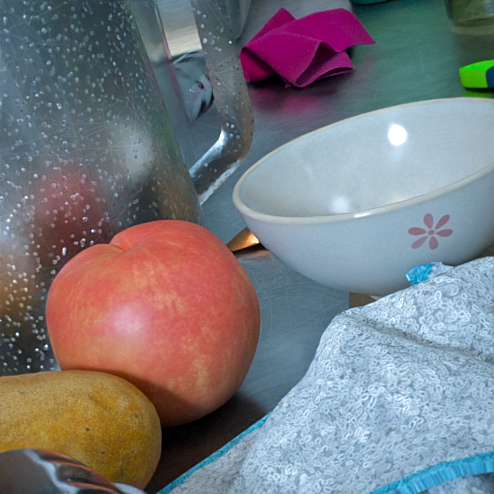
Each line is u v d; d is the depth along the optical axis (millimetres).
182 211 657
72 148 612
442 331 498
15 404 503
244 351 560
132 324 538
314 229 563
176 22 1154
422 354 475
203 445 555
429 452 440
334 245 565
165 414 554
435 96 888
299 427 473
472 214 563
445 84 905
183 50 1167
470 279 510
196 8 694
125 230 582
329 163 667
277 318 646
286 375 591
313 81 999
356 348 484
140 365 540
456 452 434
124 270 546
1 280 624
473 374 461
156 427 517
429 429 449
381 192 665
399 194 663
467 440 437
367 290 593
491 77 861
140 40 653
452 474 429
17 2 591
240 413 571
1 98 598
